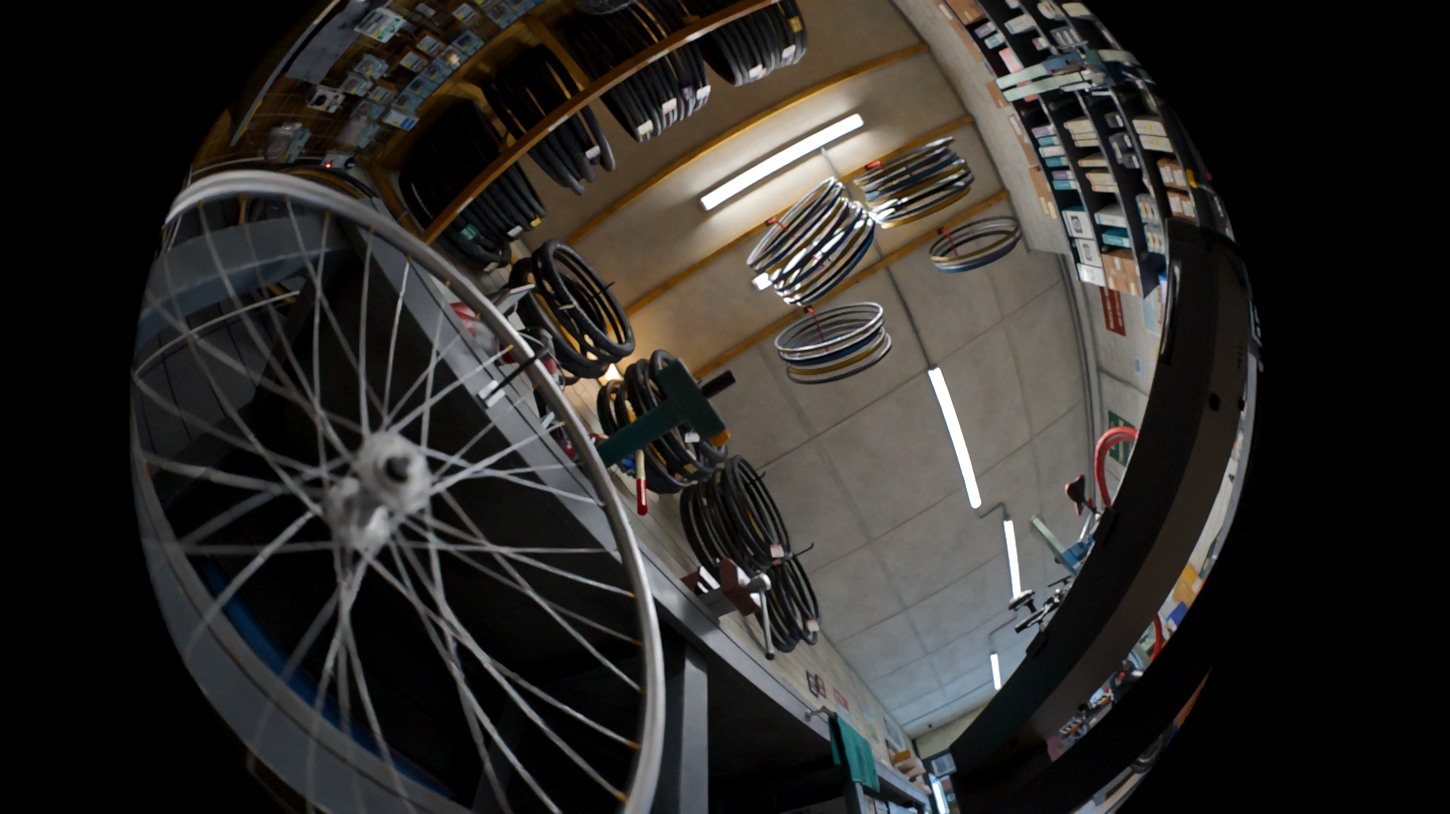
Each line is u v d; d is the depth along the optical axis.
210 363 0.449
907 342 2.691
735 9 1.005
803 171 2.257
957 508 3.276
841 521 3.308
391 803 0.142
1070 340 2.610
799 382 2.204
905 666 4.287
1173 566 0.372
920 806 1.400
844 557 3.468
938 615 3.889
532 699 0.840
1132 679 0.609
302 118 0.640
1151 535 0.343
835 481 3.148
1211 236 0.156
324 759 0.123
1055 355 2.673
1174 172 0.545
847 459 3.069
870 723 3.650
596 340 1.744
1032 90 0.793
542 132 1.211
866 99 2.022
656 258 2.502
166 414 0.298
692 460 1.876
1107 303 2.033
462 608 0.718
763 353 2.744
